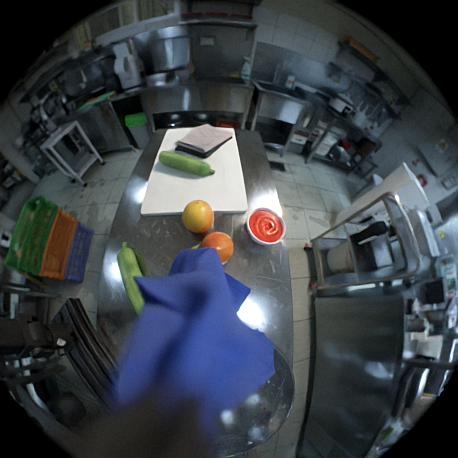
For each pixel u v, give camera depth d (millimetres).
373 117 1105
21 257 363
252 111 1600
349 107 941
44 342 93
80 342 181
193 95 979
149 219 341
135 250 310
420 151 674
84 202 1265
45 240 578
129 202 354
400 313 314
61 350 668
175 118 1496
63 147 1071
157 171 382
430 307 299
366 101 912
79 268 942
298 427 622
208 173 380
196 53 808
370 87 640
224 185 378
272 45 680
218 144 411
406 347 233
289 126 1490
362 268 673
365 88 710
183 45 690
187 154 417
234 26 490
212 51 799
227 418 156
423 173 746
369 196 949
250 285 307
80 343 180
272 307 293
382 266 655
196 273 69
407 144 868
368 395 282
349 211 1227
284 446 515
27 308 503
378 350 365
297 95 1049
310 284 1112
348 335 599
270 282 312
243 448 92
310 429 496
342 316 689
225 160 417
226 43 705
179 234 334
